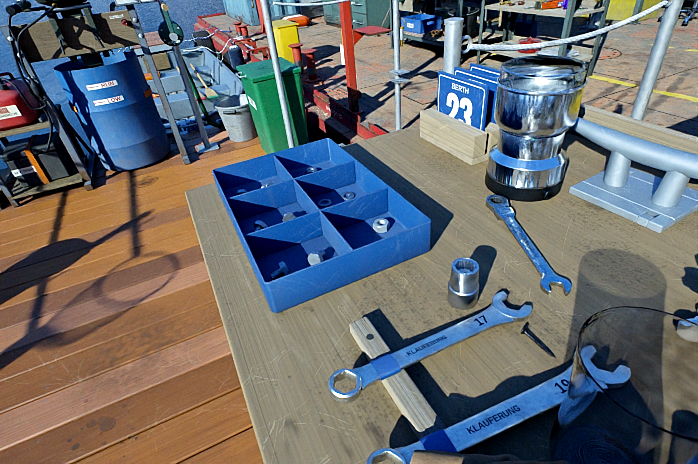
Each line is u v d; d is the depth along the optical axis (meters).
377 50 4.963
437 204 0.561
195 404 1.235
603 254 0.448
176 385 1.297
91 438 1.176
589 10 3.084
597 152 0.641
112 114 2.448
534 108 0.473
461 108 0.662
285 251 0.498
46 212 2.330
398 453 0.270
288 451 0.303
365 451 0.298
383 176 0.641
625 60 3.699
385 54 4.753
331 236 0.483
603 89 3.138
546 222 0.505
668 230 0.471
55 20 2.086
